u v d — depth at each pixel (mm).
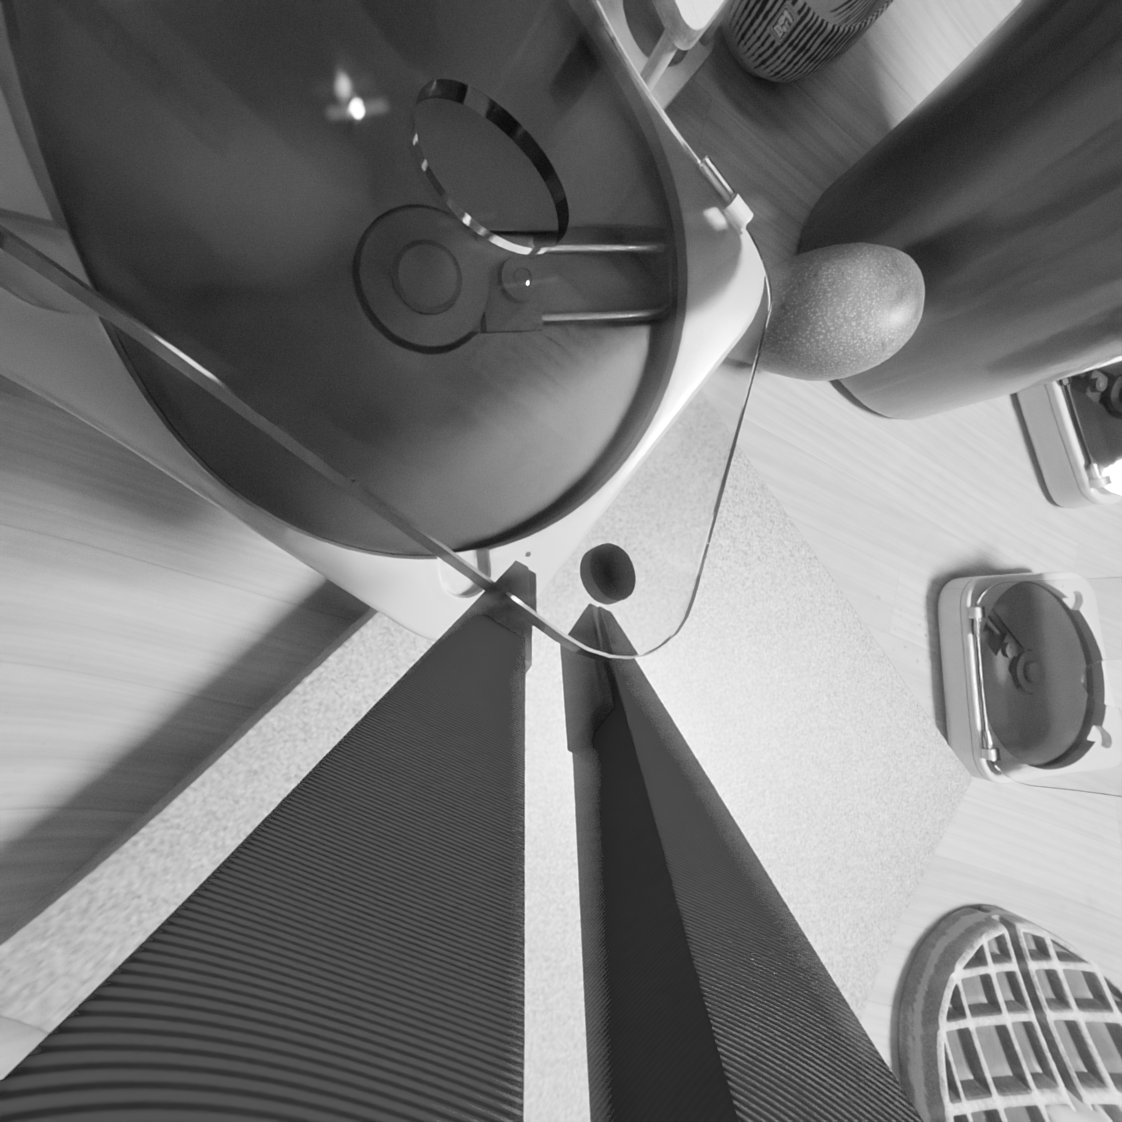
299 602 238
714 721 274
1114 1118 386
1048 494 462
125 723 212
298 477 136
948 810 338
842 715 308
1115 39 248
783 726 291
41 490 207
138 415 119
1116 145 245
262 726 198
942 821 336
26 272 114
